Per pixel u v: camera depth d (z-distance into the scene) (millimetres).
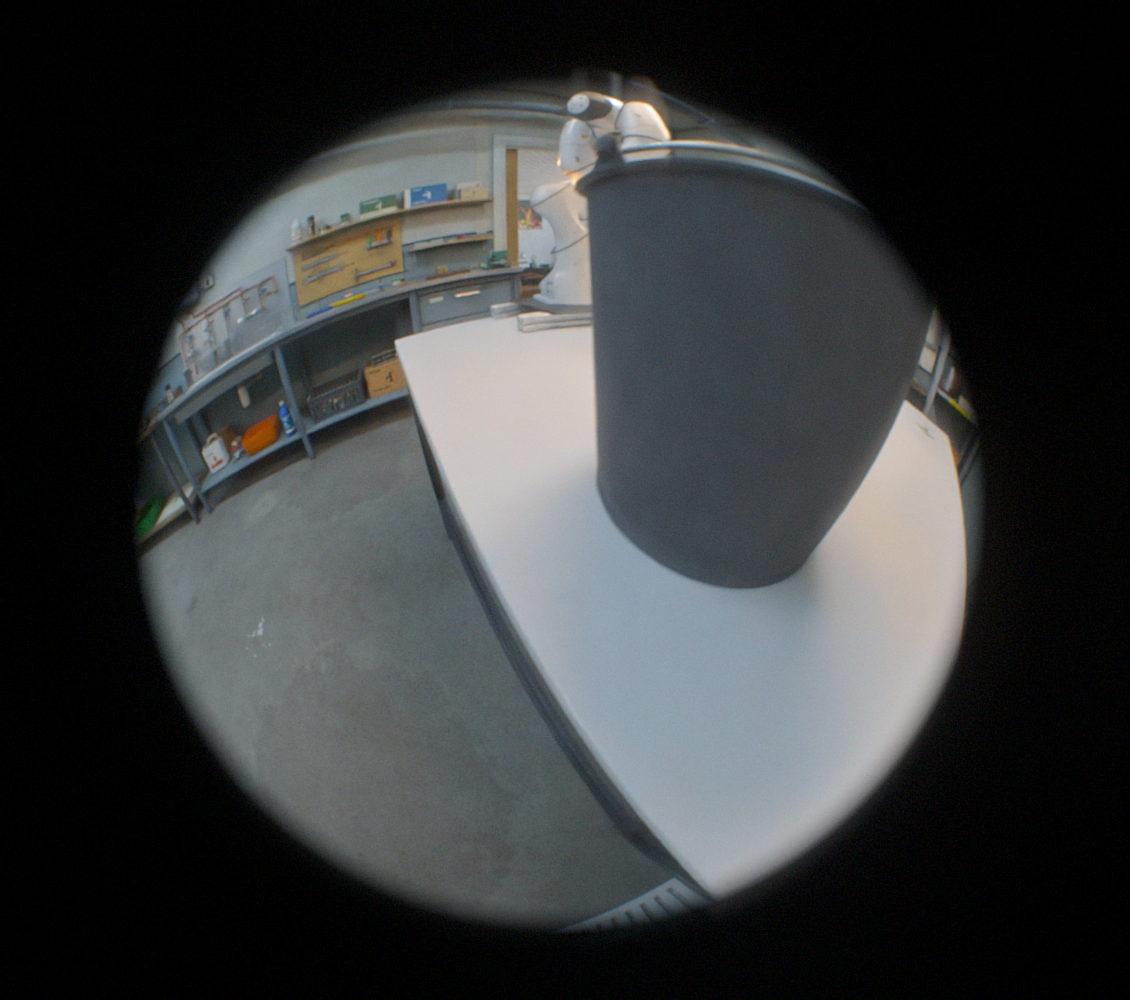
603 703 181
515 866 458
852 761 107
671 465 195
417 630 1026
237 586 1039
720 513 191
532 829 561
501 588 245
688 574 244
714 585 239
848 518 289
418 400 478
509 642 797
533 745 765
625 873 431
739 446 156
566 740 616
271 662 820
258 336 1396
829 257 69
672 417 175
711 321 125
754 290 101
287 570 1154
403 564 1227
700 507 198
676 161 73
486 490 322
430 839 495
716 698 175
